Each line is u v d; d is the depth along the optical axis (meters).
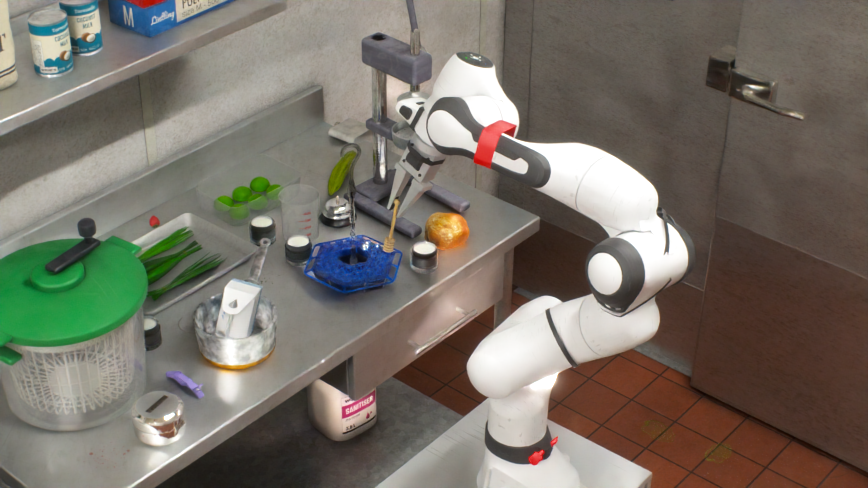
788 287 3.731
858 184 3.447
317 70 3.567
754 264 3.777
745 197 3.704
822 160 3.490
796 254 3.667
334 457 3.579
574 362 2.387
